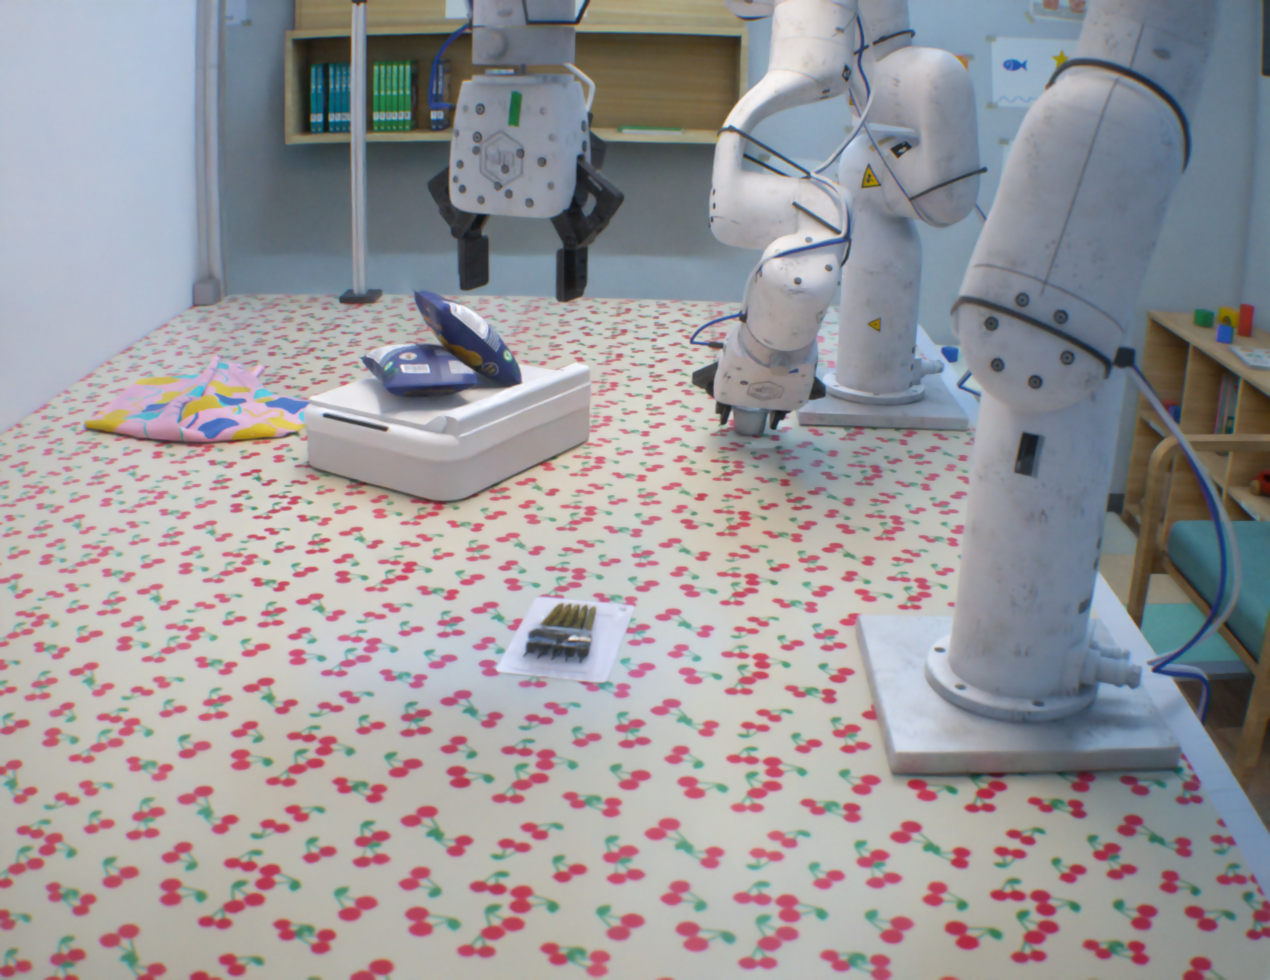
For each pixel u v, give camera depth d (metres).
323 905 0.653
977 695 0.838
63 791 0.728
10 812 0.698
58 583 1.015
